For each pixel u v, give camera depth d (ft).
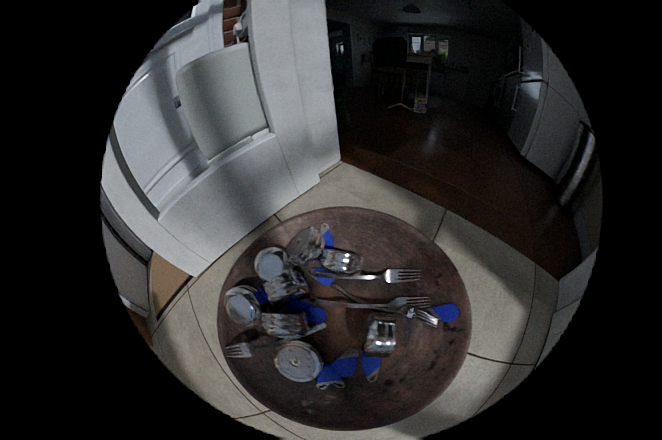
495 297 0.597
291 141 1.057
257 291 0.633
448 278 0.629
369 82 12.480
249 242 1.082
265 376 0.301
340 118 2.760
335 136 1.598
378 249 0.894
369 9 4.857
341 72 15.712
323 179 1.611
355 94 6.916
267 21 0.343
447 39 6.490
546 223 0.839
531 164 1.915
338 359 0.470
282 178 1.165
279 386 0.272
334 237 0.962
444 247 0.970
